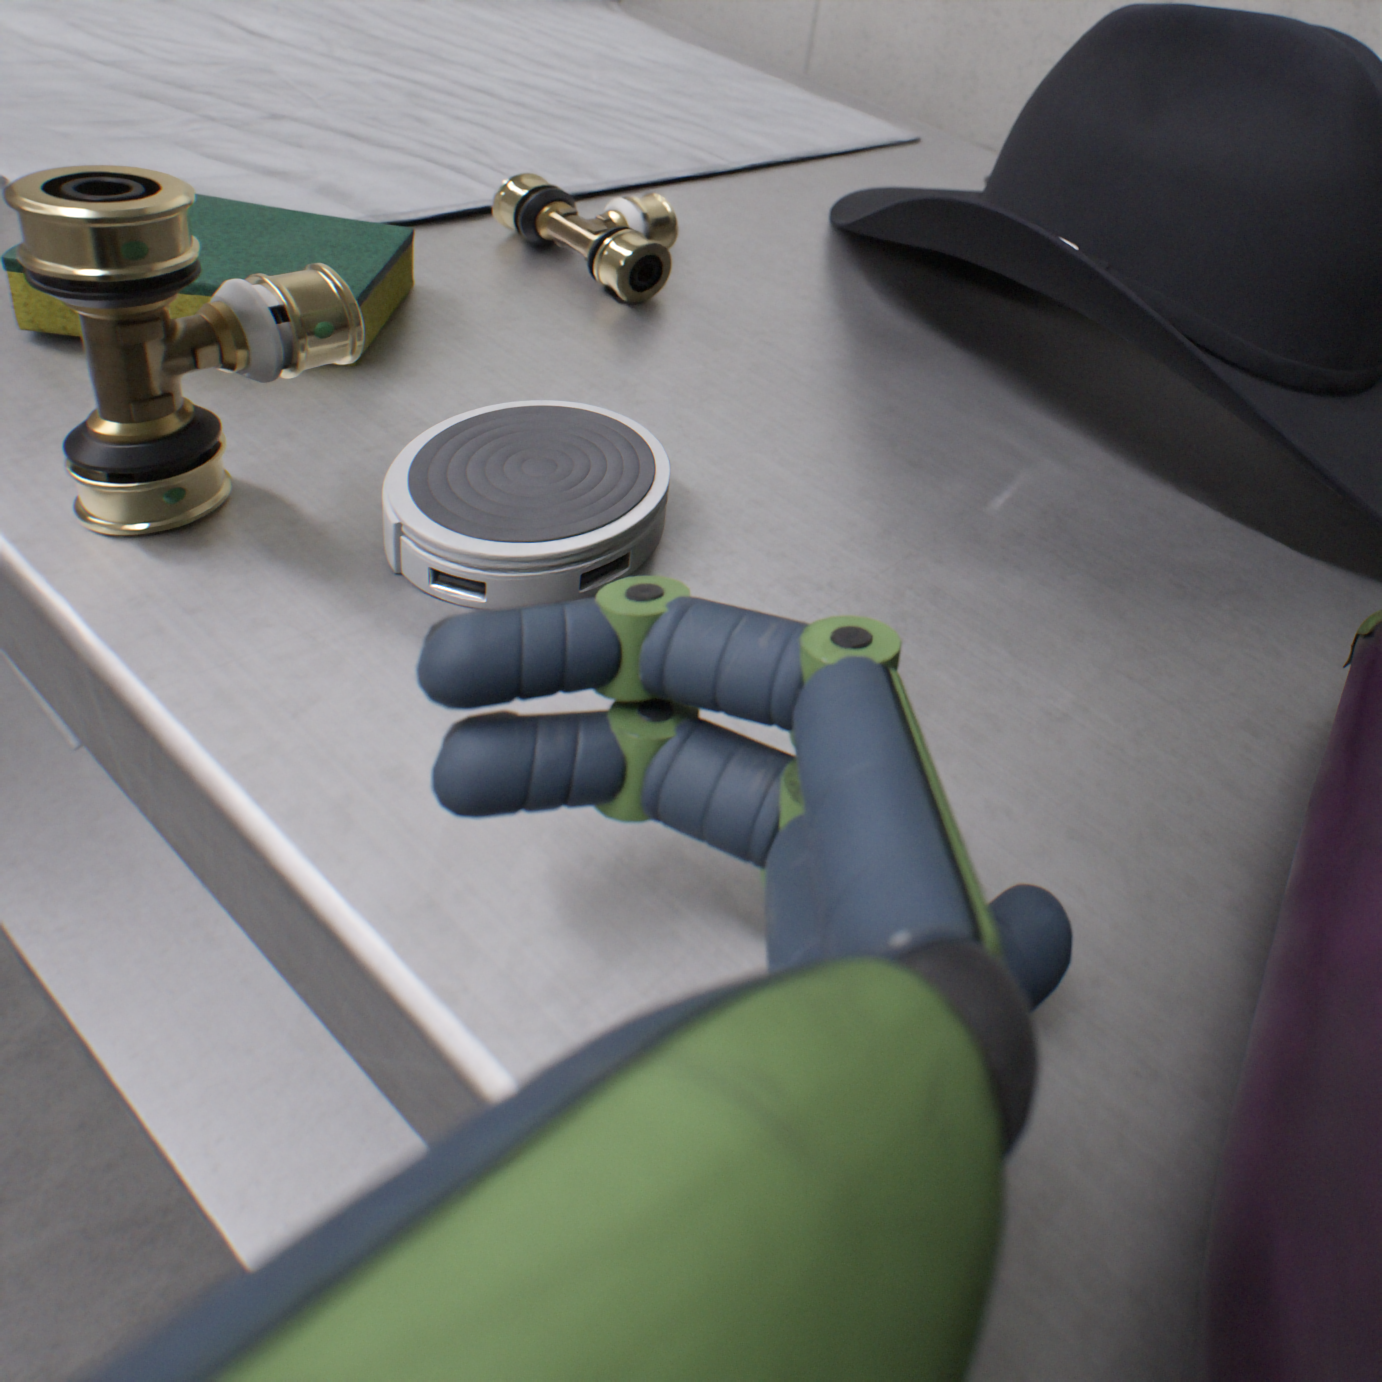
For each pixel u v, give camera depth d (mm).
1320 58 346
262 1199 527
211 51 446
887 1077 60
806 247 439
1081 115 379
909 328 389
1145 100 379
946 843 94
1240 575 290
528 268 344
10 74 364
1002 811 189
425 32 578
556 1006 138
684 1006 61
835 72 813
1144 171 359
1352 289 348
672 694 134
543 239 358
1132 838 192
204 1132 545
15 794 676
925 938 81
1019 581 258
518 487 211
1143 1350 121
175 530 196
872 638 135
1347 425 350
